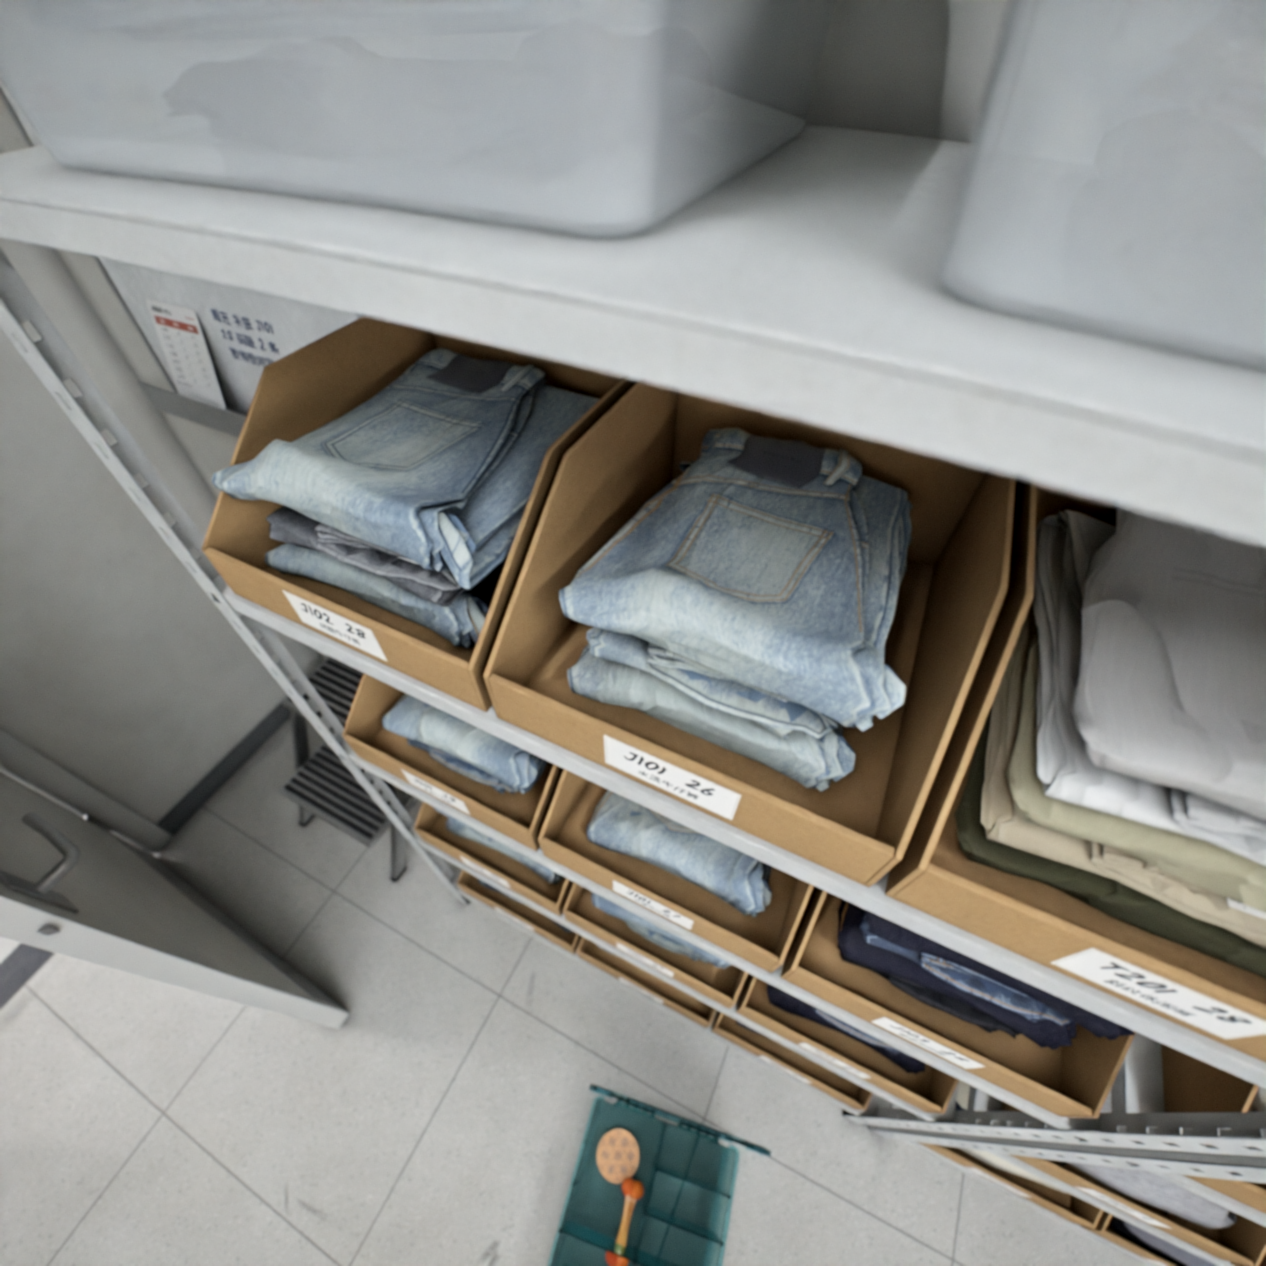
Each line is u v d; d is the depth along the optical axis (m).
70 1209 1.217
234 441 1.289
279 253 0.257
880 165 0.361
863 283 0.219
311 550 0.621
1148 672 0.360
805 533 0.512
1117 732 0.327
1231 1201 0.606
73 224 0.308
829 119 0.468
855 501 0.549
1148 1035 0.408
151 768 1.652
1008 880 0.454
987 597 0.417
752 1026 1.056
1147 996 0.382
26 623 1.255
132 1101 1.351
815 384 0.193
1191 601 0.397
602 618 0.442
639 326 0.207
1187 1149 0.531
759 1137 1.338
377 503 0.503
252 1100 1.363
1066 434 0.170
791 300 0.206
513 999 1.519
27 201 0.312
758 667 0.416
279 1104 1.360
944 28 0.402
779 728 0.462
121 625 1.446
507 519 0.541
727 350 0.199
